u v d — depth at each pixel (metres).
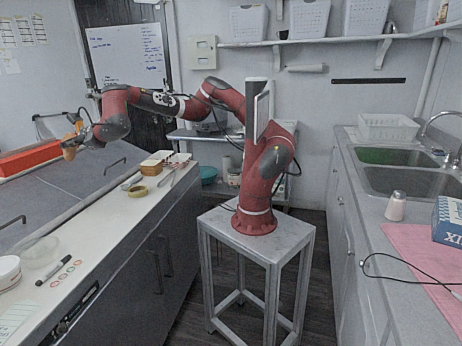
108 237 0.957
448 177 1.295
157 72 2.623
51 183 1.168
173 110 1.110
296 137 2.223
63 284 0.755
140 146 3.058
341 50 2.121
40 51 2.693
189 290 1.813
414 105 2.120
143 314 1.117
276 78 2.354
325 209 2.717
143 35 2.515
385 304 0.648
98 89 2.920
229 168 2.631
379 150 1.721
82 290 0.771
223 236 1.099
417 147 1.693
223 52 2.403
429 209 1.000
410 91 2.091
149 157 1.591
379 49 1.962
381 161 1.740
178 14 2.389
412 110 2.138
